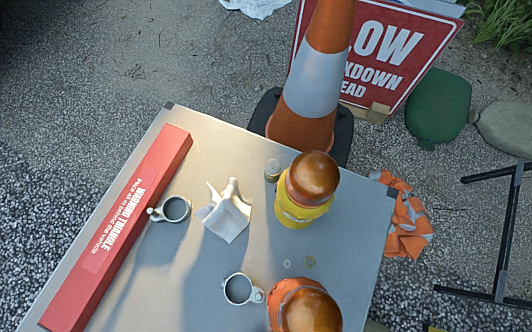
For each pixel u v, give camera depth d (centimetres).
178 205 60.5
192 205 59.7
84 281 50.0
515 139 133.2
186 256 56.2
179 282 54.3
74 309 48.2
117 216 54.8
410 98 146.5
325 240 57.3
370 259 55.7
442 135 135.6
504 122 136.8
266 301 52.8
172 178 63.0
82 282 50.0
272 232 58.1
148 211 53.5
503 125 136.3
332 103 84.9
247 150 65.7
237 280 54.4
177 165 63.0
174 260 55.9
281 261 55.8
